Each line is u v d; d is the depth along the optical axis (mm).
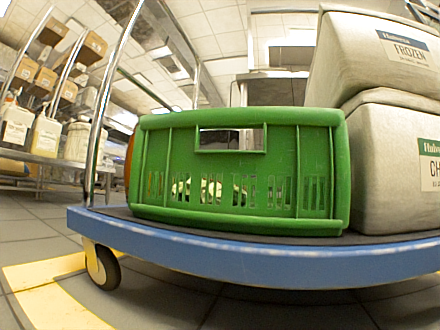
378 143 179
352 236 184
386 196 169
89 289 250
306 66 1356
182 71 3717
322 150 206
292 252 158
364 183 193
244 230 219
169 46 2941
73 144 1109
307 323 209
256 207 219
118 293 268
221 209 230
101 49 1540
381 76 186
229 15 2407
